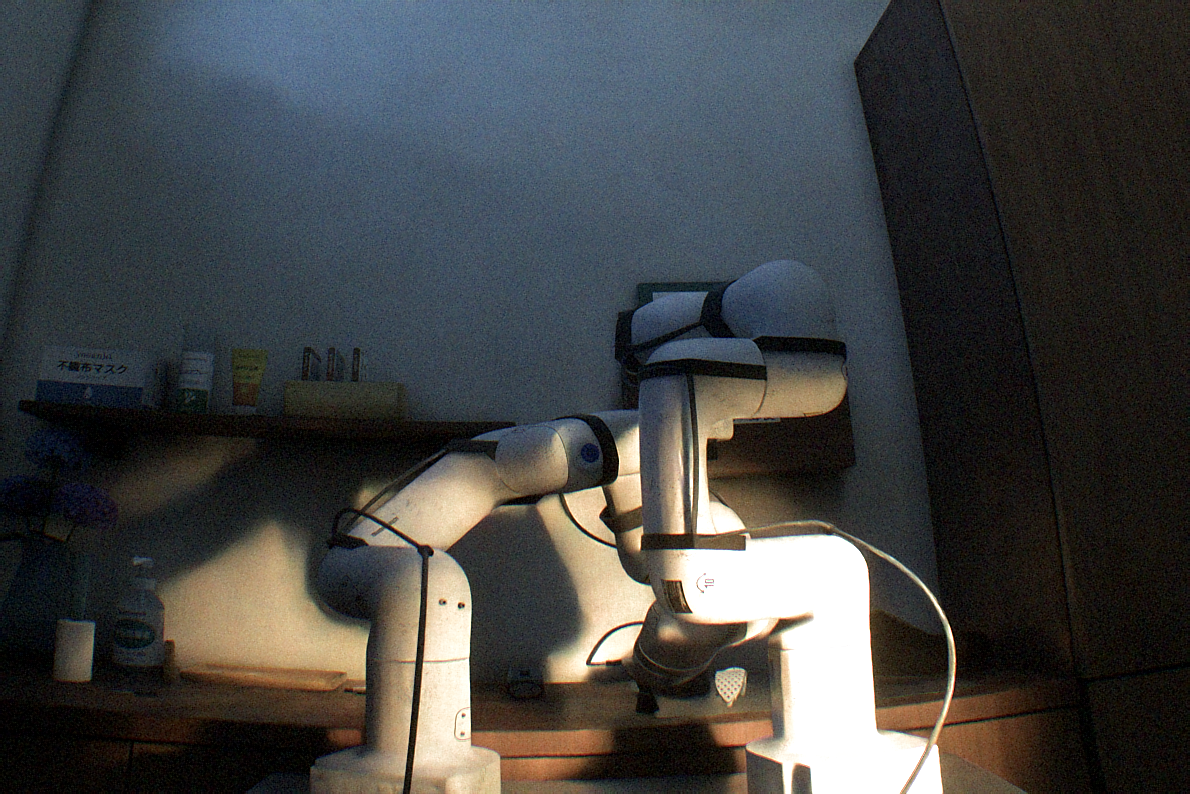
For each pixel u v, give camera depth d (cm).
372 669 66.7
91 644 98.7
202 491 132.2
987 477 118.5
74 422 132.1
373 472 136.0
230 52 177.3
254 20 181.7
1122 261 117.6
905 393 146.4
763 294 85.8
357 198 161.9
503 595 126.3
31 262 151.2
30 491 119.9
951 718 84.3
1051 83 133.4
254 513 130.9
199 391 133.2
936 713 84.6
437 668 66.2
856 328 152.6
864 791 56.9
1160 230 120.4
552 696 105.5
